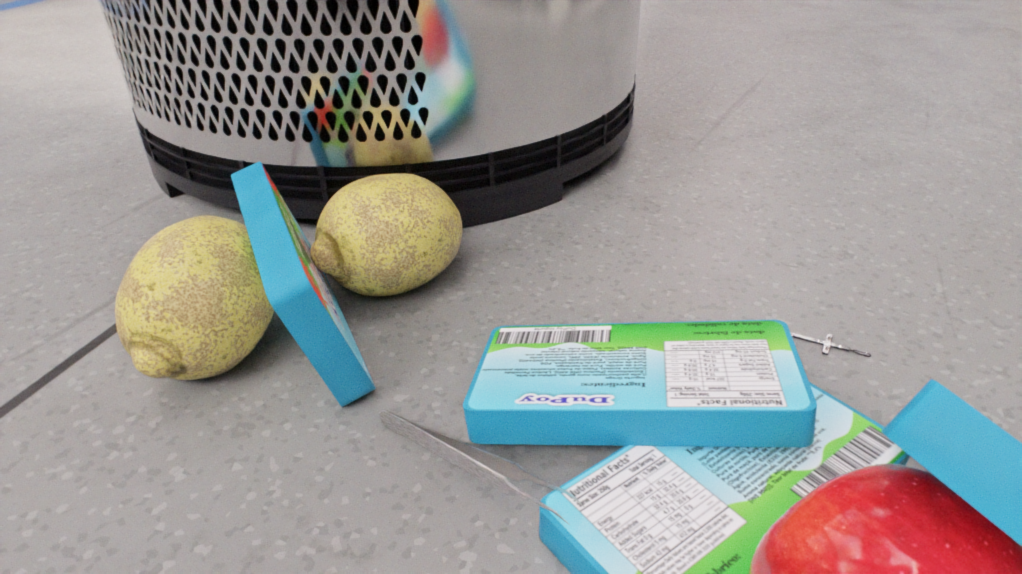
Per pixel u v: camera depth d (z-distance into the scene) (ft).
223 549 0.909
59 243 1.601
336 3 1.513
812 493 0.703
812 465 0.941
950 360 1.215
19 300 1.405
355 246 1.246
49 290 1.435
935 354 1.229
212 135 1.537
